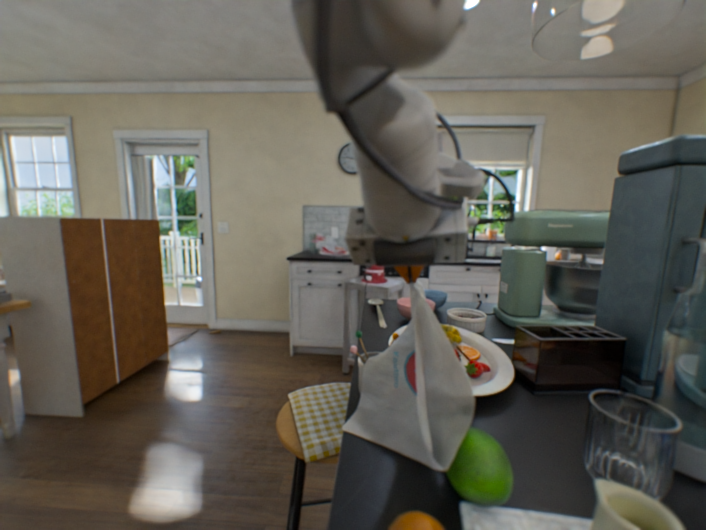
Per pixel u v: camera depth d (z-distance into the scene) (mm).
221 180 3187
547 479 358
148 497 1331
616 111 2854
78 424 1793
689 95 2694
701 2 1842
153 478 1429
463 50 2396
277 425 849
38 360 1819
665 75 2722
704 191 475
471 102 2924
